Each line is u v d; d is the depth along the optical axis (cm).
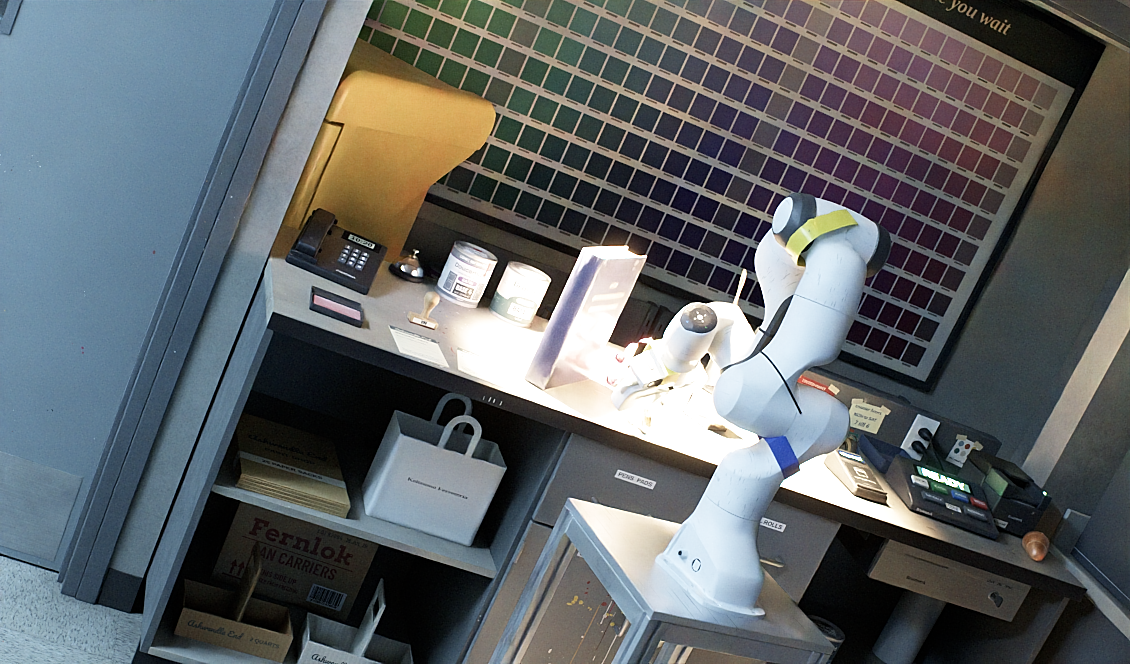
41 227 321.2
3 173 315.6
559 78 525.1
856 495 344.0
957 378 600.0
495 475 328.1
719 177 548.7
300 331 295.5
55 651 320.2
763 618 266.2
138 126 317.9
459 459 325.3
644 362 303.0
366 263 335.8
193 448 342.0
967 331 593.5
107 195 321.6
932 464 401.7
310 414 365.8
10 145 313.9
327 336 296.9
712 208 552.3
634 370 302.6
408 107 376.4
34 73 309.8
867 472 353.1
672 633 252.8
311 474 324.8
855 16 537.2
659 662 304.6
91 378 334.9
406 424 334.6
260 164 316.9
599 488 321.2
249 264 325.1
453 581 352.5
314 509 316.8
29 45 307.6
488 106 406.1
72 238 323.3
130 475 335.2
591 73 526.6
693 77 534.0
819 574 413.2
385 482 323.8
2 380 331.1
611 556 264.3
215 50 315.5
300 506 315.5
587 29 521.0
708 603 260.0
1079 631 367.7
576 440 316.3
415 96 376.4
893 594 420.4
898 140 556.8
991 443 403.1
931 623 392.0
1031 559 357.5
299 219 363.2
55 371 332.7
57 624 330.3
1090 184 581.6
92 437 339.7
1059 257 590.1
